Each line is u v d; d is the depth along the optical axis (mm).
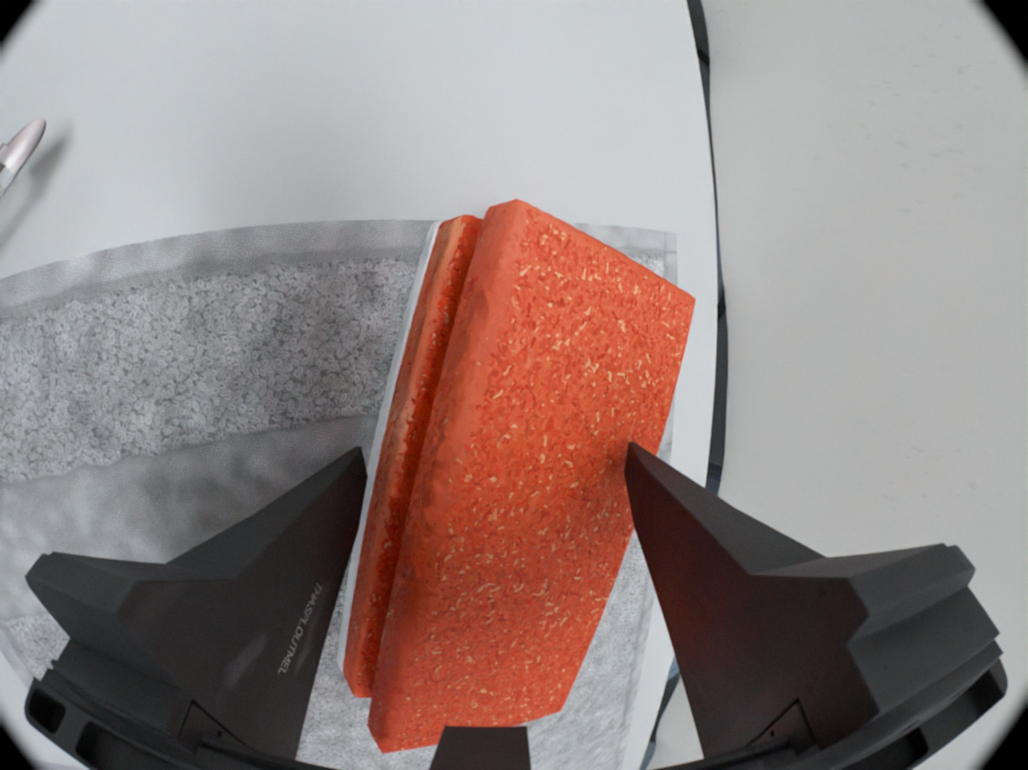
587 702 218
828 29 127
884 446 156
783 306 189
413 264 124
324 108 103
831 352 173
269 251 101
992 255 93
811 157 154
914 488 143
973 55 70
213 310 96
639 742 291
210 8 75
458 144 127
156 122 78
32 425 70
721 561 68
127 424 87
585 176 155
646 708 275
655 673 264
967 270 105
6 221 58
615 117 158
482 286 90
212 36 79
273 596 69
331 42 98
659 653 258
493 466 95
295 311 108
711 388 223
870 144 128
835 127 139
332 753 133
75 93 61
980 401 110
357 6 99
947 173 102
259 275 101
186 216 90
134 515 90
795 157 160
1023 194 73
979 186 90
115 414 85
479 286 91
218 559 63
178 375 93
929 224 115
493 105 130
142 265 83
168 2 67
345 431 121
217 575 58
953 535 125
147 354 88
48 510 73
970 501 117
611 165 161
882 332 148
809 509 197
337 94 104
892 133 117
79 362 77
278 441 111
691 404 215
